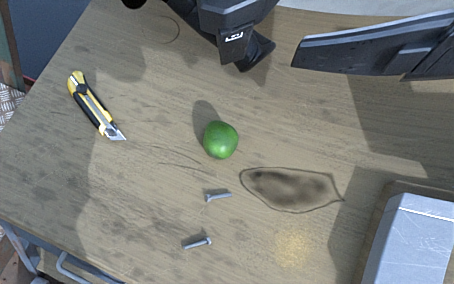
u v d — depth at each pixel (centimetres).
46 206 63.2
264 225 61.0
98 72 74.4
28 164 66.6
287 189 63.4
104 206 63.0
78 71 72.9
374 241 57.5
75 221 62.0
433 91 69.4
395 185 61.2
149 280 57.8
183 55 75.5
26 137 68.8
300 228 60.7
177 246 59.9
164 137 68.1
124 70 74.4
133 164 66.1
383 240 56.1
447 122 67.0
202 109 70.3
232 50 33.7
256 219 61.4
